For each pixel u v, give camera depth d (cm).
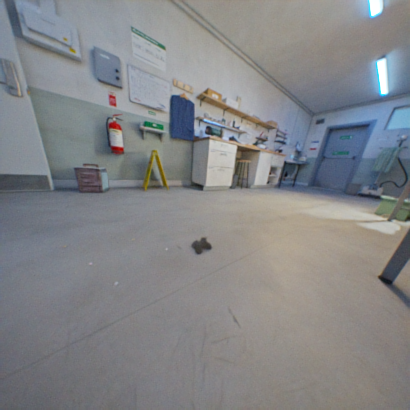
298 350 34.7
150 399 25.5
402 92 297.7
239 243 80.3
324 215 152.5
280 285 53.8
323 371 31.4
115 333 34.5
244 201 179.9
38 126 135.5
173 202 146.0
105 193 154.6
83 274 50.1
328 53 220.1
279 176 370.4
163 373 28.8
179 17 173.8
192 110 212.2
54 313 37.4
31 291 42.5
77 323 35.7
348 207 204.9
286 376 30.1
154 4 157.1
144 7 153.2
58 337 32.7
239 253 71.1
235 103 240.8
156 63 174.2
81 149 158.2
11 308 37.6
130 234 78.6
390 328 42.0
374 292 54.8
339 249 84.5
